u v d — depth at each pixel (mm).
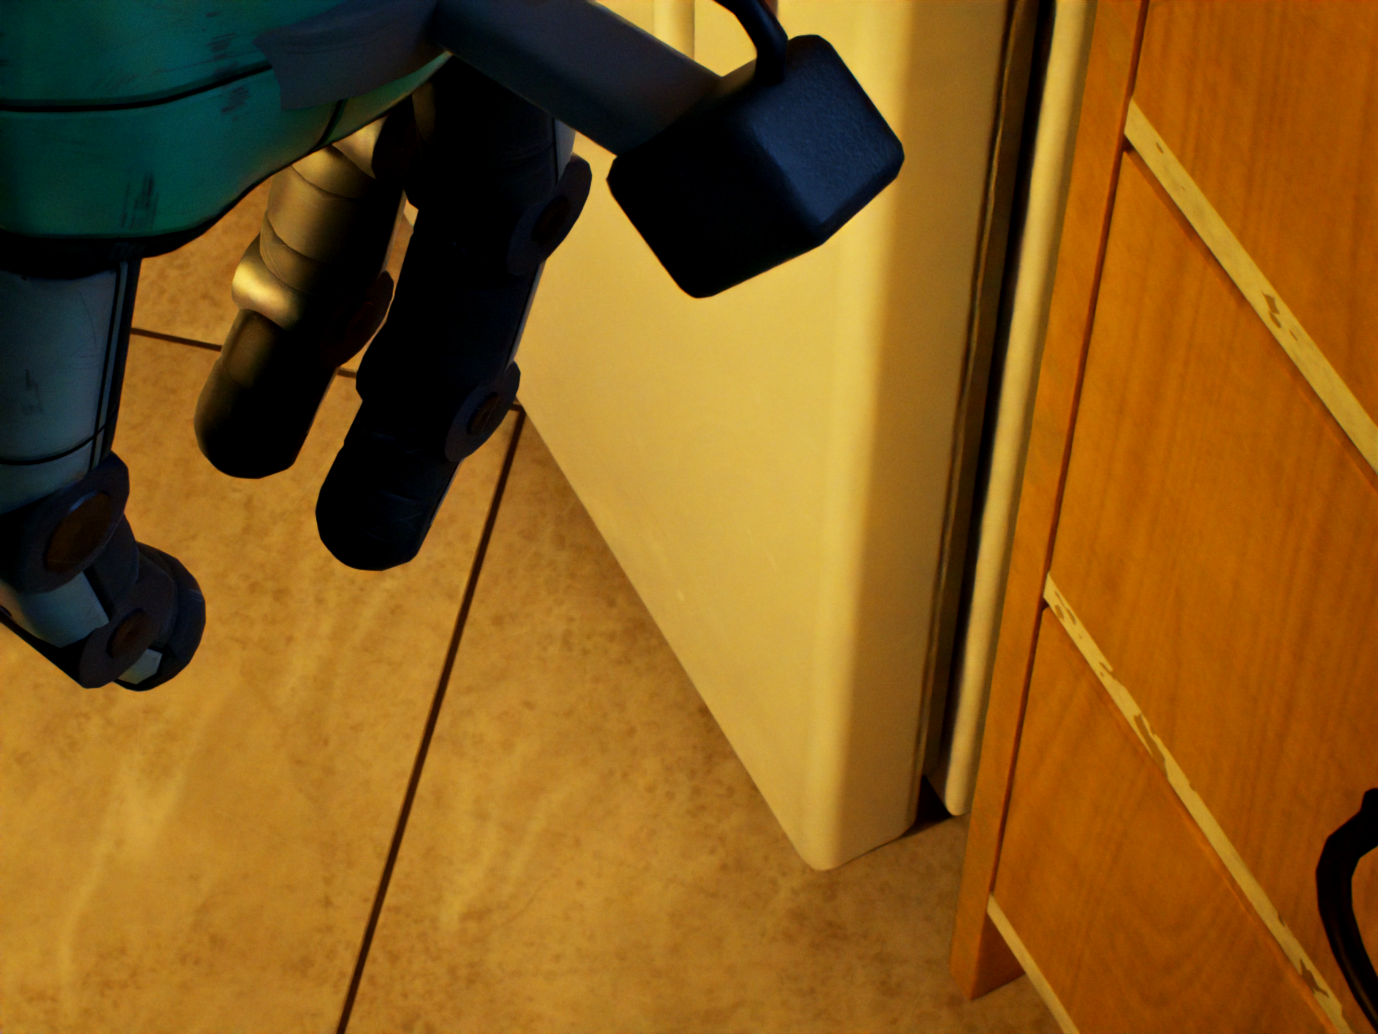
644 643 1658
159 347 1746
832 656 1389
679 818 1618
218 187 421
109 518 478
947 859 1600
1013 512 1353
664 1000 1580
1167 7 976
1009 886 1443
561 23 413
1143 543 1157
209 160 416
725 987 1581
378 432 528
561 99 411
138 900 1618
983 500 1354
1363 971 1049
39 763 1652
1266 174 965
